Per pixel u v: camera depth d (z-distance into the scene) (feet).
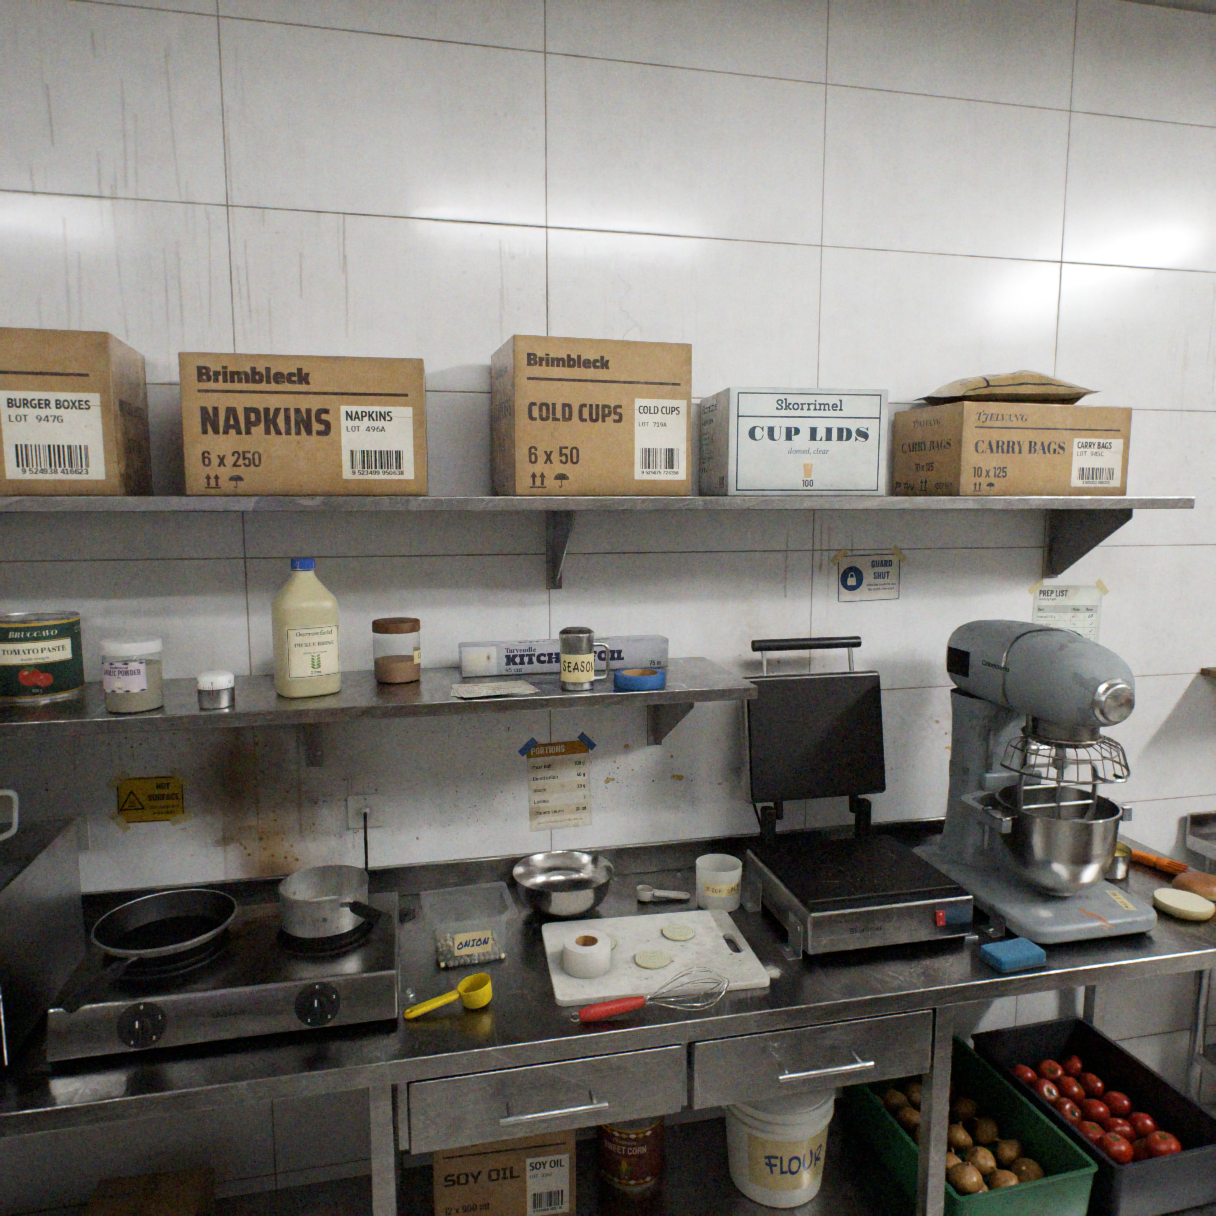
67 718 4.977
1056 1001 8.101
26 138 5.529
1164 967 5.710
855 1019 5.270
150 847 6.194
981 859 6.708
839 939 5.620
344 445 5.269
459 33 6.010
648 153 6.384
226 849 6.310
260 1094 4.505
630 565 6.719
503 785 6.704
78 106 5.570
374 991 4.922
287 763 6.333
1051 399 6.408
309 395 5.199
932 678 7.414
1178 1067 8.519
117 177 5.664
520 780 6.729
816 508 5.927
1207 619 7.966
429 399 6.251
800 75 6.561
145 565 5.971
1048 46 6.969
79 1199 6.374
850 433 5.993
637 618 6.782
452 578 6.435
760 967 5.481
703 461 6.575
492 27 6.051
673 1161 6.839
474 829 6.695
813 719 6.682
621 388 5.627
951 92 6.837
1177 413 7.637
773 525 6.937
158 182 5.718
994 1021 7.974
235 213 5.838
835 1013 5.203
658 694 5.696
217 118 5.749
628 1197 6.487
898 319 6.963
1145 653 7.861
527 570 6.550
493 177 6.169
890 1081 7.481
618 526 6.663
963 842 6.800
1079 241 7.232
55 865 5.200
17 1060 4.647
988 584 7.426
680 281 6.546
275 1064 4.615
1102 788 7.932
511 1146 6.107
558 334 6.395
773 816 6.611
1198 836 8.065
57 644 5.457
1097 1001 7.904
